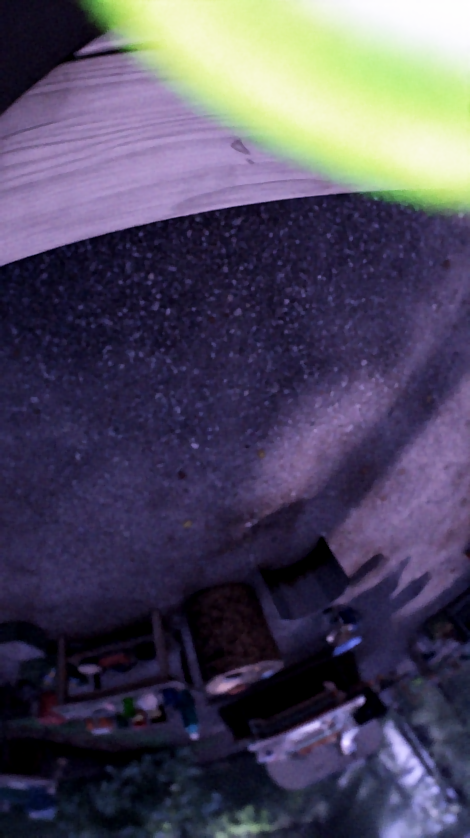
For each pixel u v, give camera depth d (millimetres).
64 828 1569
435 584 3679
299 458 1525
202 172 265
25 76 151
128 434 1120
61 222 233
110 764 2670
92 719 1138
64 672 1189
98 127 214
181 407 1169
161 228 903
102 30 167
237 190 284
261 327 1171
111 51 196
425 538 2666
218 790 5206
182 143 248
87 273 863
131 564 1380
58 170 215
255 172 284
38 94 181
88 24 148
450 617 4816
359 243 1196
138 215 259
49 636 1368
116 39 186
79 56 186
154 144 239
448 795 12279
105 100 206
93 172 228
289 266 1123
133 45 197
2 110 173
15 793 739
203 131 250
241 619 1531
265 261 1080
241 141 266
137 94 215
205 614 1544
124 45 193
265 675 1389
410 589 3262
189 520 1403
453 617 4679
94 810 1966
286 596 1697
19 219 216
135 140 231
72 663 1331
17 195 207
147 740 2985
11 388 878
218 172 271
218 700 2702
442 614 4801
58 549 1176
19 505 1027
